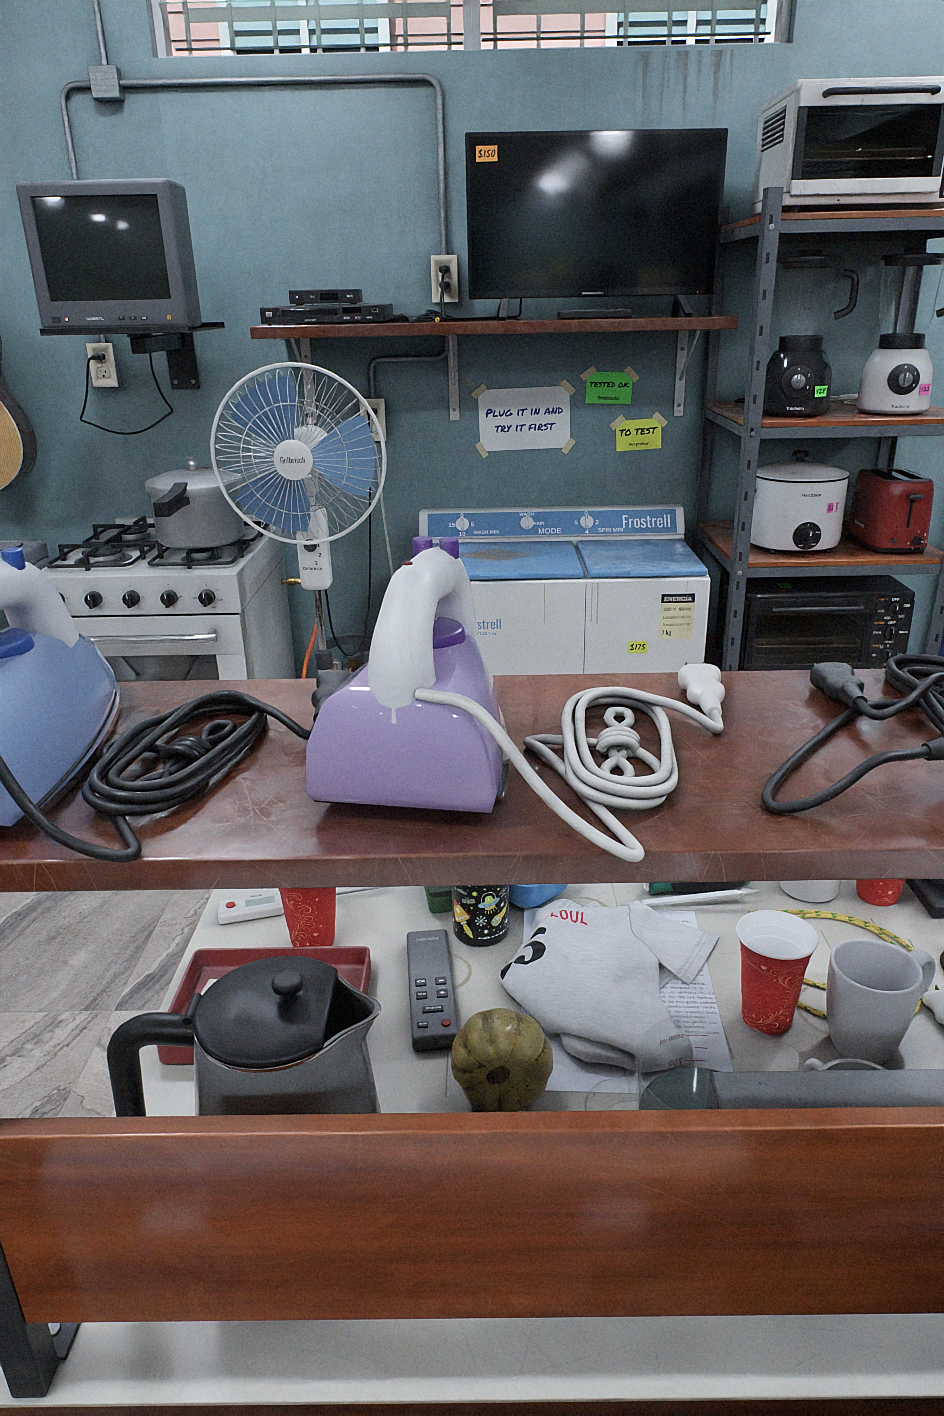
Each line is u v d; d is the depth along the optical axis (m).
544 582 2.374
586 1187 0.586
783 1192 0.587
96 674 0.637
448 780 0.502
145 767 0.588
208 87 2.405
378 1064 0.950
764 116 2.255
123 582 2.279
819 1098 0.624
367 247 2.549
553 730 0.626
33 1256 0.612
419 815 0.527
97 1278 0.620
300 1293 0.625
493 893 1.091
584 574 2.415
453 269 2.529
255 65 2.386
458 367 2.669
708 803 0.533
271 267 2.569
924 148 2.097
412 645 0.489
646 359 2.659
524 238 2.307
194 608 2.304
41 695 0.551
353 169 2.476
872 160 2.143
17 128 2.441
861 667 2.536
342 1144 0.572
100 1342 0.701
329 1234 0.603
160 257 2.125
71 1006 2.143
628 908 1.146
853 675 0.673
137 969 2.258
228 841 0.505
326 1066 0.684
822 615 2.750
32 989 2.199
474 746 0.492
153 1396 0.665
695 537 2.812
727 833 0.503
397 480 2.793
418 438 2.746
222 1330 0.707
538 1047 0.865
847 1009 0.910
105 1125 0.578
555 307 2.607
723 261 2.547
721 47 2.369
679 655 2.449
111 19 2.349
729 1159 0.577
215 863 0.491
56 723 0.556
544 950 1.045
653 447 2.753
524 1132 0.568
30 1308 0.632
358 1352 0.691
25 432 2.595
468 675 0.526
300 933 1.093
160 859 0.491
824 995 1.030
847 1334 0.696
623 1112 0.579
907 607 2.484
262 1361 0.686
